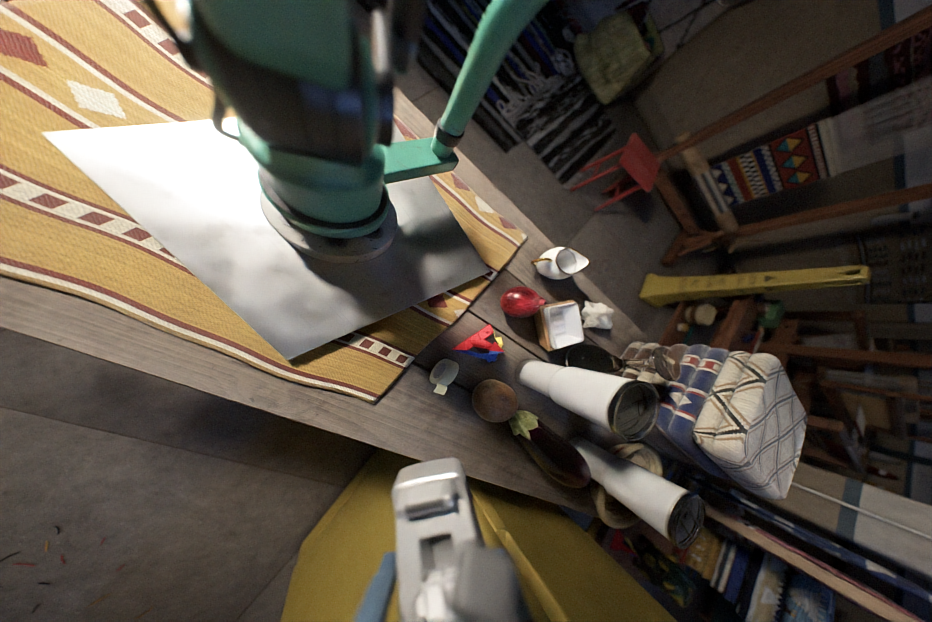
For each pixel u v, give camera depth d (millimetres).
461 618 68
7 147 206
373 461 961
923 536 764
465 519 152
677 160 1982
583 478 391
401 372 355
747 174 1461
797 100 1429
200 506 785
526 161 1362
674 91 1640
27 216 211
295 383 302
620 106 1736
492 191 427
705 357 472
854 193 1658
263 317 272
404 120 356
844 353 1616
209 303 263
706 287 1579
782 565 923
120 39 232
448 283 372
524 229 460
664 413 437
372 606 114
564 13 1452
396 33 118
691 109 1677
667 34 1427
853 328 2440
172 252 240
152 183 233
